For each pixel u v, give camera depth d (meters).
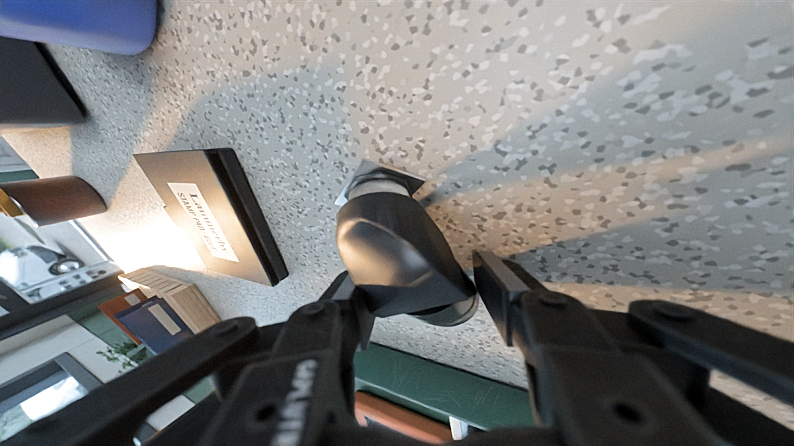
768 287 0.070
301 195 0.129
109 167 0.208
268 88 0.103
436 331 0.142
